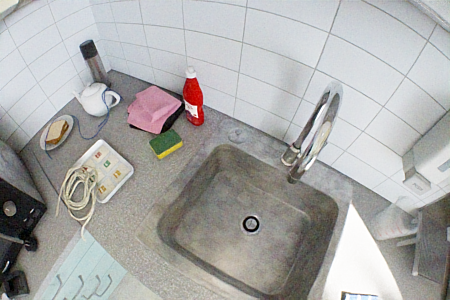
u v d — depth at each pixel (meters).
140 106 0.671
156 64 0.674
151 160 0.573
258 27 0.376
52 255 0.368
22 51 0.394
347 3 0.225
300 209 0.662
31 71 0.478
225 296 0.366
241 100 0.597
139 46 0.636
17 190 0.319
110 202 0.487
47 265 0.346
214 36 0.457
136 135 0.626
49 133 0.585
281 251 0.580
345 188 0.533
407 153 0.341
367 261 0.395
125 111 0.693
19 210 0.325
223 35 0.441
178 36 0.514
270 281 0.522
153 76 0.746
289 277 0.520
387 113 0.332
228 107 0.656
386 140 0.379
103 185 0.503
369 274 0.371
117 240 0.429
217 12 0.392
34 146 0.583
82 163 0.547
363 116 0.384
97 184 0.499
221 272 0.526
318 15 0.280
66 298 0.464
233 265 0.554
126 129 0.640
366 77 0.313
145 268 0.396
